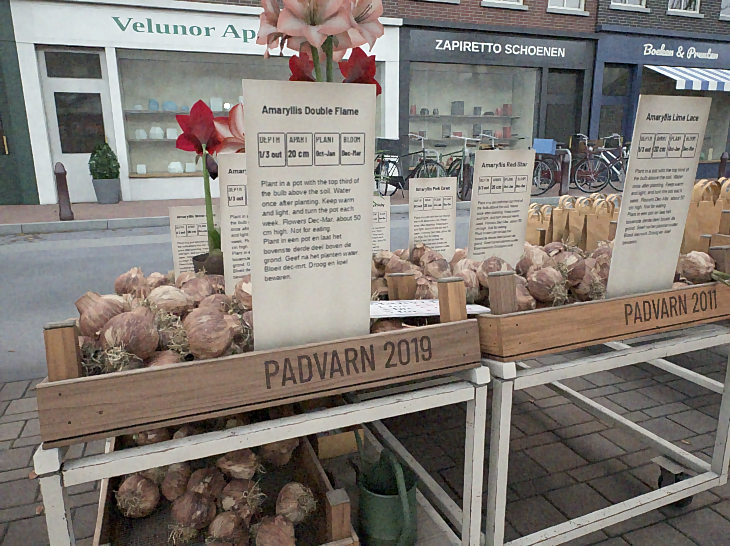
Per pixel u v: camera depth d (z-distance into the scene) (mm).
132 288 1527
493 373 1077
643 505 1321
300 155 835
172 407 829
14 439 1944
